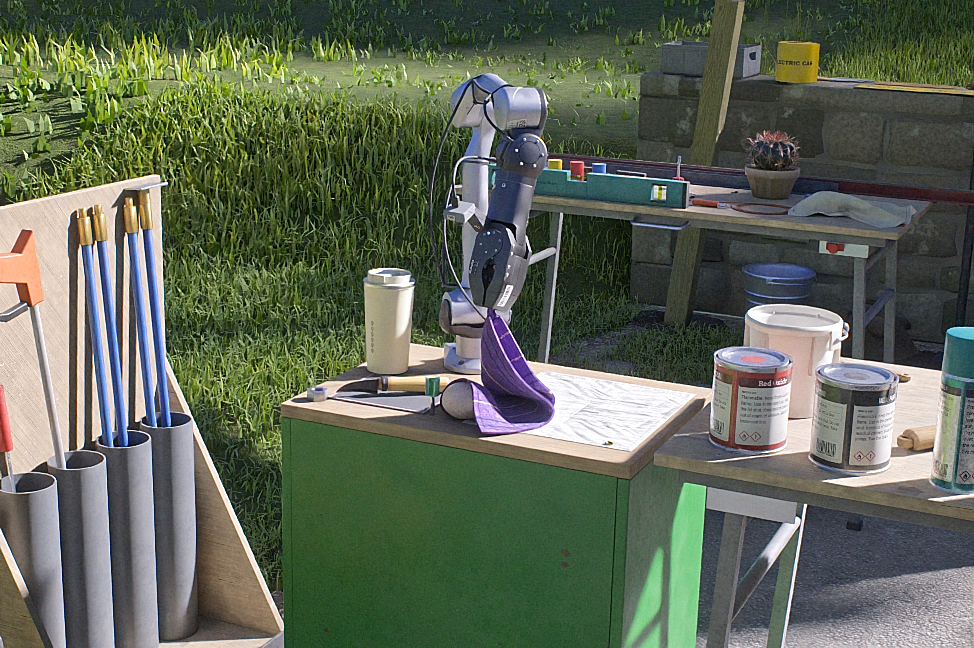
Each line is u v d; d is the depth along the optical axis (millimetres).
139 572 2863
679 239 5692
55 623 2642
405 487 2299
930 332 5621
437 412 2342
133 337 2933
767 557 2248
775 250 5819
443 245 2543
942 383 1816
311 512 2388
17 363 2637
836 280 5746
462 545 2278
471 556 2275
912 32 10422
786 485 1875
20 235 2518
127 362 2926
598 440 2227
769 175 3880
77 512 2690
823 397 1880
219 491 3038
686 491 2418
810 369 2066
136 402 2969
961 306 5284
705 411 2121
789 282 5486
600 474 2150
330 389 2446
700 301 5983
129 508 2821
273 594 3332
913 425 2082
